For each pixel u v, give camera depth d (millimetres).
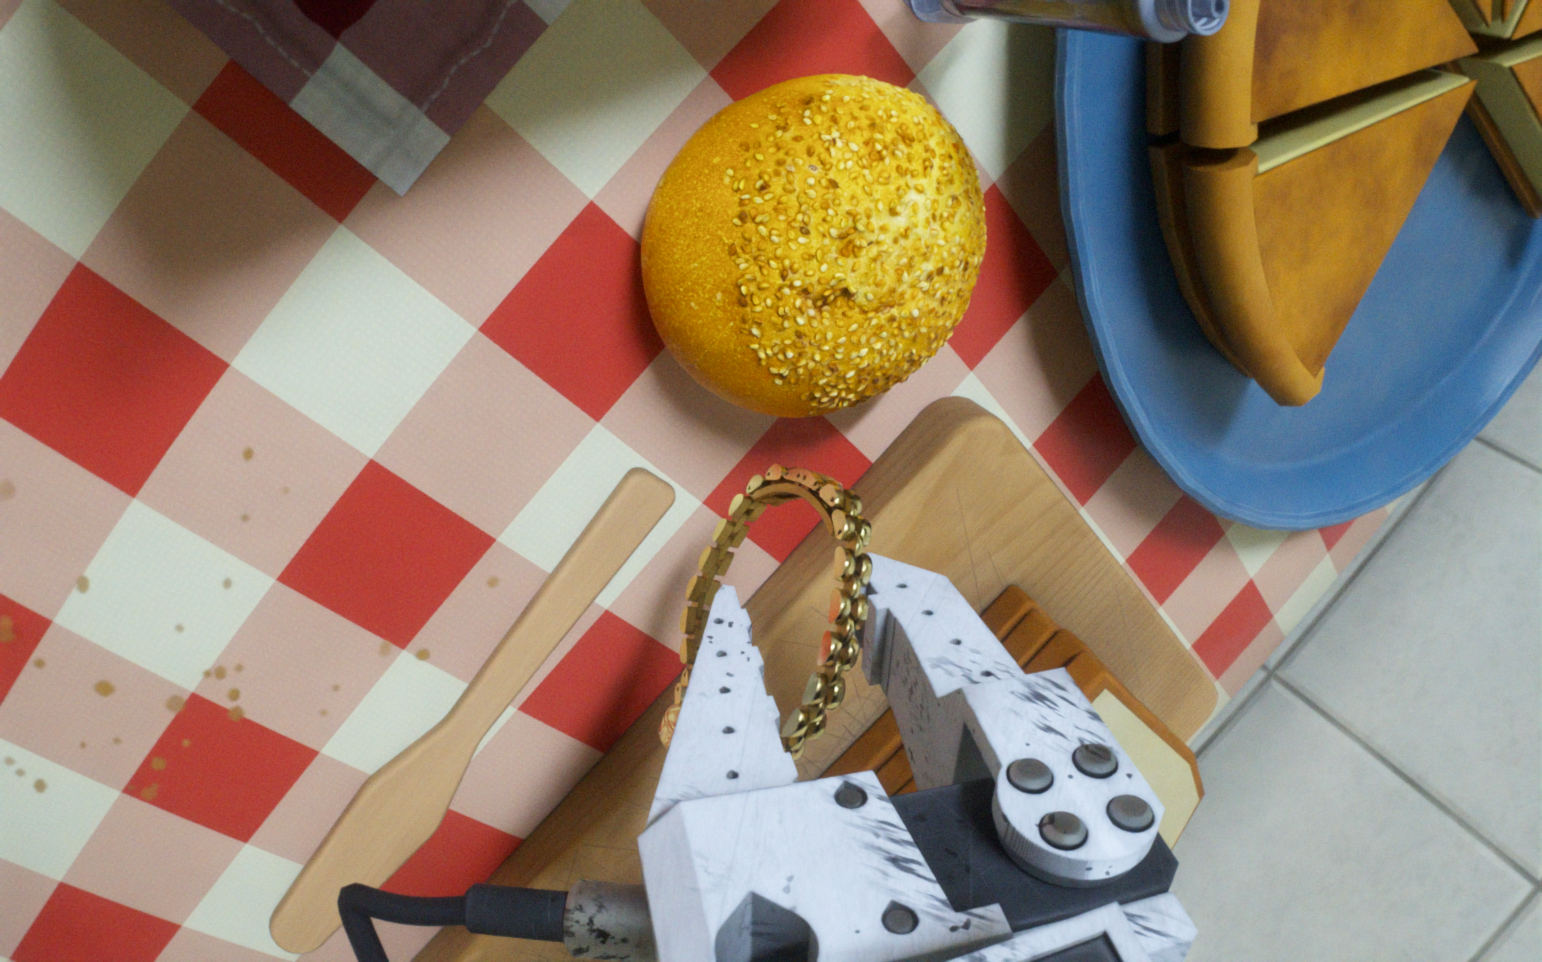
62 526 181
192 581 199
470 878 270
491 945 261
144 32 149
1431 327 341
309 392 192
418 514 214
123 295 168
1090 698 243
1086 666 245
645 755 256
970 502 256
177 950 239
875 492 252
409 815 245
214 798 224
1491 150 306
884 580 190
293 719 224
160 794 217
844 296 193
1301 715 411
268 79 161
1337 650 415
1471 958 316
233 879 237
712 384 208
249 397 187
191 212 167
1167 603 345
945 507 253
